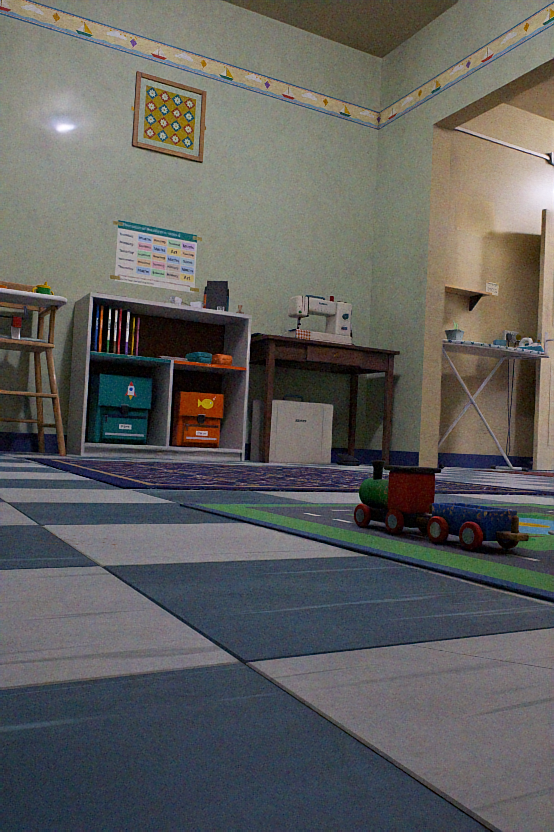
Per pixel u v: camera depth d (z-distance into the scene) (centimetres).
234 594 56.3
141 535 87.0
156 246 434.4
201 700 33.2
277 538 90.4
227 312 415.3
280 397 474.1
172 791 24.5
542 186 591.5
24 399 397.9
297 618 49.6
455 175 547.2
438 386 460.2
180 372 438.3
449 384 542.8
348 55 501.6
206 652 40.6
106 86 420.8
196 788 24.8
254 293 465.6
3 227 393.4
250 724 30.6
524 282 580.9
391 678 37.7
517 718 32.9
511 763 28.0
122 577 60.8
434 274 459.3
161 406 408.7
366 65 508.8
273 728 30.3
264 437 417.1
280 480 223.7
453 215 545.9
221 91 455.6
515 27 401.9
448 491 206.0
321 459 447.2
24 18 399.3
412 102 480.4
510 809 24.4
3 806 23.0
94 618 46.9
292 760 27.4
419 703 34.2
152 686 34.7
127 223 426.0
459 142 549.3
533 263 585.9
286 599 55.4
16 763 26.0
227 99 457.6
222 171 455.5
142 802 23.7
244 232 462.5
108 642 41.6
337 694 34.8
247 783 25.3
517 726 31.9
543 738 30.7
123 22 425.9
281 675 37.3
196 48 447.8
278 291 474.0
